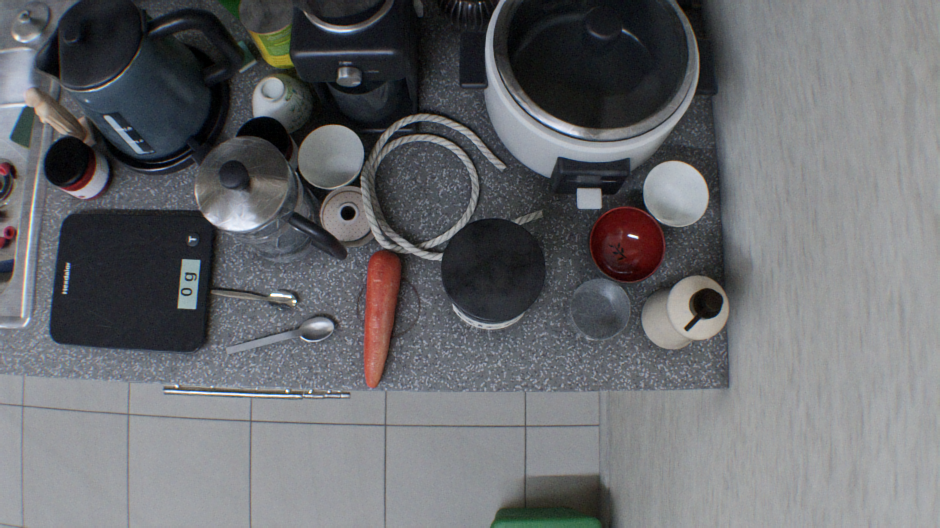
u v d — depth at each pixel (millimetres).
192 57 845
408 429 1741
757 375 769
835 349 587
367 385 861
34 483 1707
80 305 858
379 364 841
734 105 840
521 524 1444
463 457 1730
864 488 520
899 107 477
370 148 911
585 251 889
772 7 705
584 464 1727
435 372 864
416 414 1747
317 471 1723
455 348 869
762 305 760
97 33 701
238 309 876
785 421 688
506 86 759
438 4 885
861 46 528
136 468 1719
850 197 561
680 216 880
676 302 749
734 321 848
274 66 927
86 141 896
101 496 1705
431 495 1714
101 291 861
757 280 775
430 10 944
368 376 841
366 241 888
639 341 870
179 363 864
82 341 850
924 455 439
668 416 1140
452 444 1735
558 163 791
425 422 1744
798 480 647
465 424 1743
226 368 864
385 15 726
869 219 530
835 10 567
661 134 761
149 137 823
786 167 693
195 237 870
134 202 899
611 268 871
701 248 889
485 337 871
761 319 762
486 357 867
